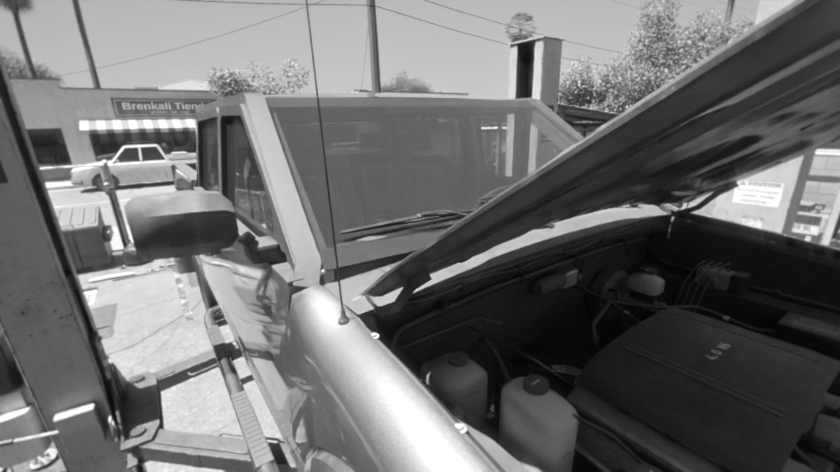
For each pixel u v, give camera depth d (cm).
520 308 132.0
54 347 160.0
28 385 158.1
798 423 74.1
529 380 77.4
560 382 120.1
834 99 70.8
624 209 158.5
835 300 129.4
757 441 72.3
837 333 114.2
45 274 152.5
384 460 56.2
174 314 498.4
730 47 21.3
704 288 140.7
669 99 26.4
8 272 146.2
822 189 581.5
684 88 25.4
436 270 81.8
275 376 108.0
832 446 74.9
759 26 20.3
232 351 249.3
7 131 137.0
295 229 99.4
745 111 35.0
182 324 472.2
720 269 146.9
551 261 135.5
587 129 958.3
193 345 425.4
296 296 90.0
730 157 102.6
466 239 51.4
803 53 22.2
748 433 73.8
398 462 54.4
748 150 100.7
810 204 542.3
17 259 146.8
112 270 662.9
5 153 137.9
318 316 82.7
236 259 139.4
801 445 79.0
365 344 73.4
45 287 153.5
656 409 83.7
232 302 156.5
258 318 117.3
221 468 169.6
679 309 123.0
